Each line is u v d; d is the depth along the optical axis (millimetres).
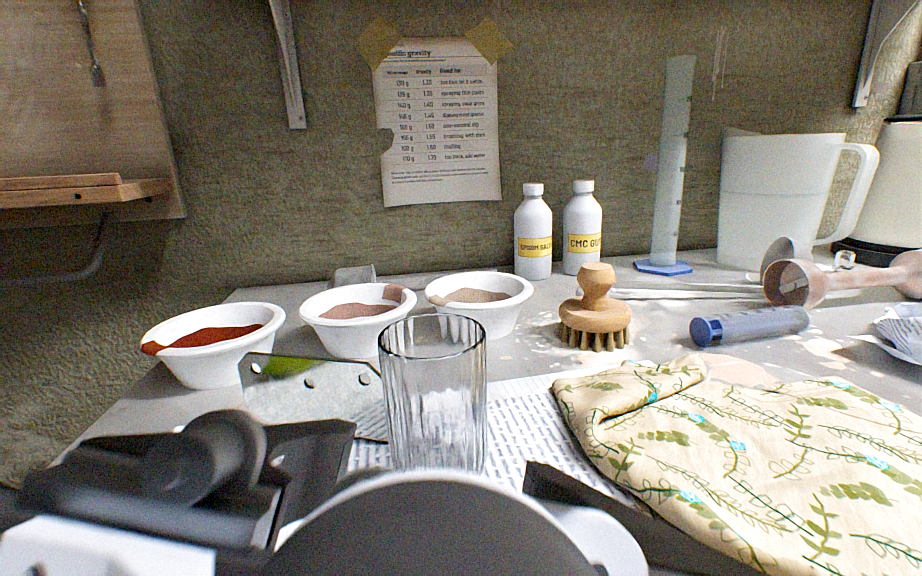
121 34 579
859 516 244
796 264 495
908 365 399
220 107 636
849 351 427
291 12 616
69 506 74
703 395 362
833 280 510
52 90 585
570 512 71
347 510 55
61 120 596
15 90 578
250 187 673
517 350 460
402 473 66
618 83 713
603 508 121
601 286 444
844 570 215
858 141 809
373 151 685
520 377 408
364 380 414
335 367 312
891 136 651
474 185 719
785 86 757
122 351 714
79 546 67
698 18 703
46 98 586
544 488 142
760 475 276
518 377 408
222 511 77
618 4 679
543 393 379
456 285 551
